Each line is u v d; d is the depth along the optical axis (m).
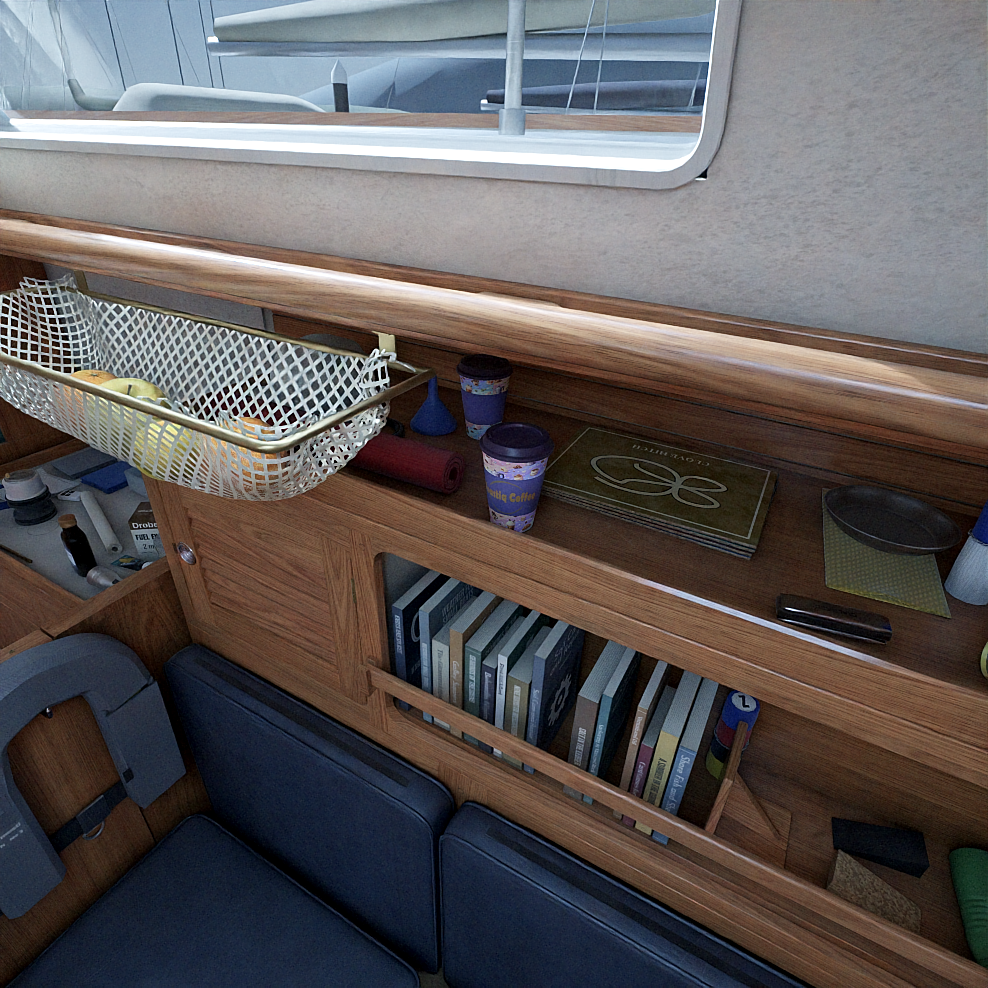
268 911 1.142
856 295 0.323
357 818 0.970
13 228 0.620
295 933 1.111
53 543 1.414
